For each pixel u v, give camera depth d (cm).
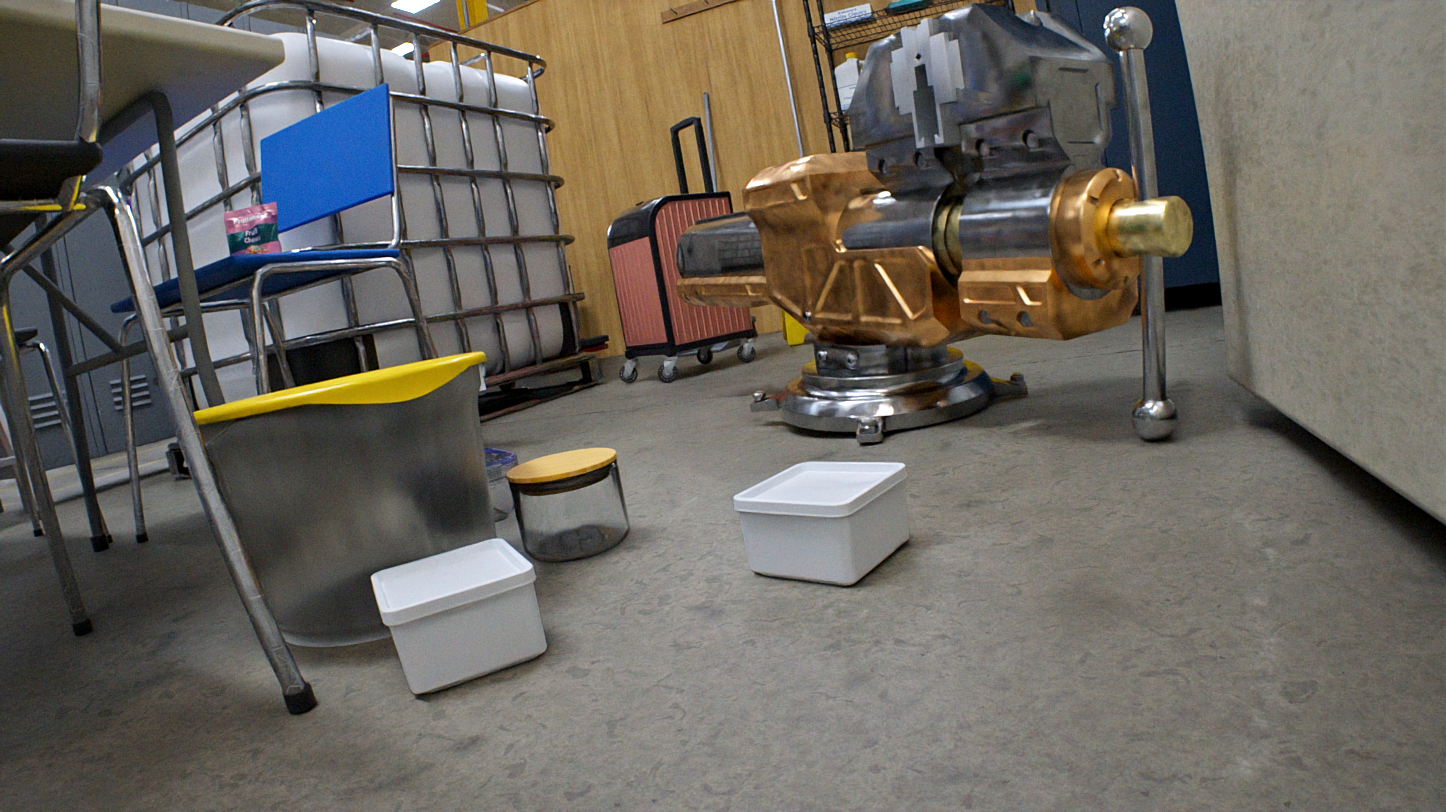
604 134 401.9
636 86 389.5
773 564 63.6
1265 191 62.0
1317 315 53.7
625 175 402.0
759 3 356.0
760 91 365.3
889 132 99.7
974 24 81.5
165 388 48.6
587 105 402.4
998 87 81.0
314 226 172.5
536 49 407.6
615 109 396.6
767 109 365.8
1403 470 40.6
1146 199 74.8
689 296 168.3
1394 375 41.0
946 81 87.1
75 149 44.0
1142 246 75.2
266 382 107.3
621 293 248.4
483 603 53.2
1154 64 180.2
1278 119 55.1
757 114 368.3
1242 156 67.0
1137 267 81.5
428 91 209.5
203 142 177.7
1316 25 43.8
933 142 94.0
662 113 387.0
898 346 116.0
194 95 97.4
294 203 151.7
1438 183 32.9
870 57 99.1
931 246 97.9
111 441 219.2
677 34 375.2
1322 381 54.1
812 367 128.3
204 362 93.9
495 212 231.7
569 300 257.6
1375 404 44.2
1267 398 69.9
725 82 371.0
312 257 121.4
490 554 62.7
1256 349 72.1
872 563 61.0
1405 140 35.5
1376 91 37.7
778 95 362.3
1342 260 47.2
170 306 122.6
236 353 186.0
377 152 142.9
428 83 210.2
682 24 373.1
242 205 173.5
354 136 145.0
